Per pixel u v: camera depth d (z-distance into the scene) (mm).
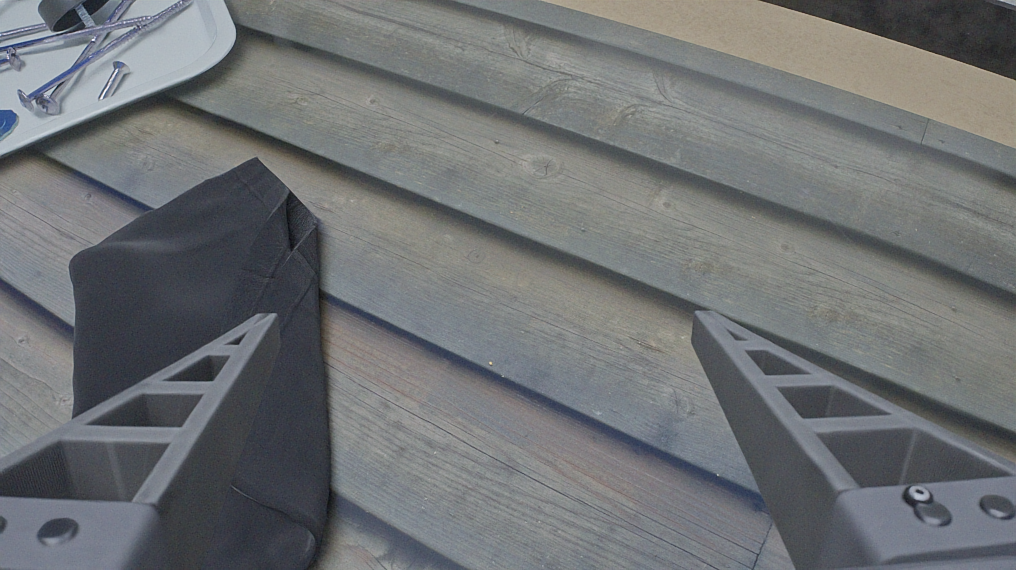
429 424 384
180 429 103
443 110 521
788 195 459
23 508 83
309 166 497
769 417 114
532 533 349
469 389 395
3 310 443
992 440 358
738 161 477
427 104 525
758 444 118
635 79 528
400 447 378
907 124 490
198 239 459
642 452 369
